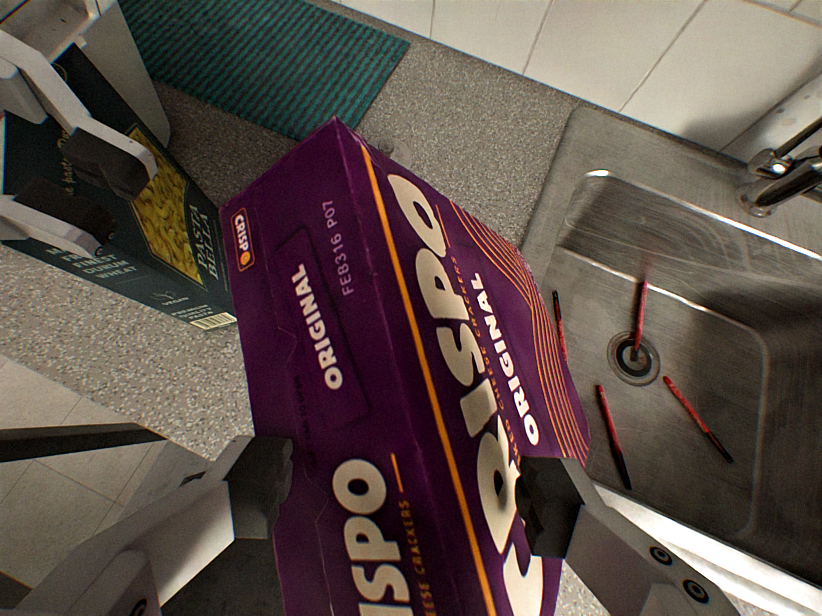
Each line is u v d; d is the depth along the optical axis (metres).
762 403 0.532
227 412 0.316
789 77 0.369
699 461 0.499
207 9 0.475
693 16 0.358
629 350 0.542
